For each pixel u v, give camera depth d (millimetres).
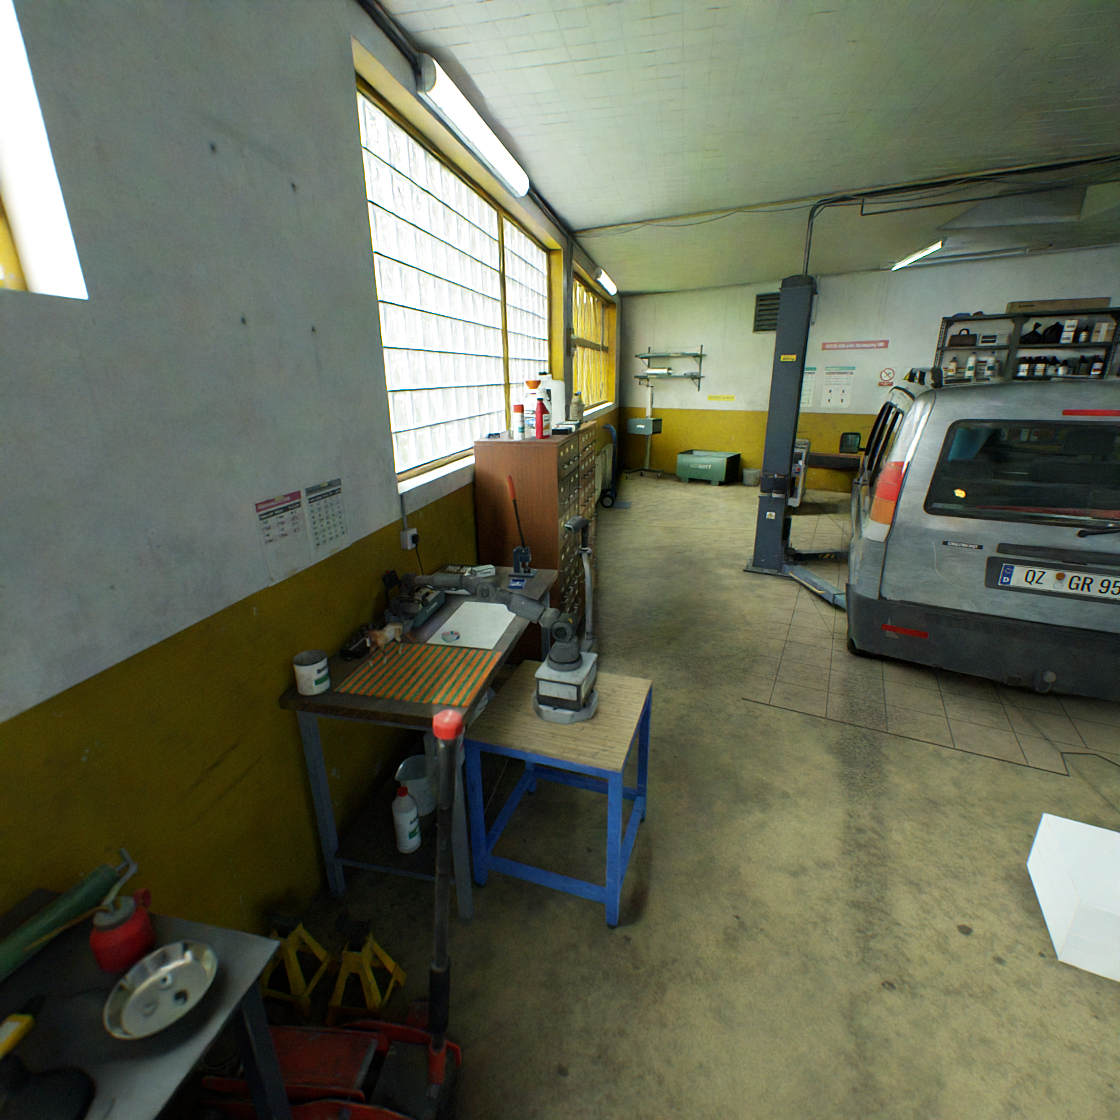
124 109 1215
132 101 1231
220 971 950
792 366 4787
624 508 7929
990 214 5494
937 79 2728
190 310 1404
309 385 1866
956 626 2948
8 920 1044
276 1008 1629
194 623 1468
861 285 7966
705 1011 1675
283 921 1663
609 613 4462
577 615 4193
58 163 1095
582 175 3991
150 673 1351
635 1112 1448
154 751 1373
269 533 1719
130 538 1283
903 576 3029
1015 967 1788
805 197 4517
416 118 2642
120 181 1215
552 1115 1444
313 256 1850
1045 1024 1632
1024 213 5437
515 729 1901
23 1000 909
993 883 2081
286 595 1812
